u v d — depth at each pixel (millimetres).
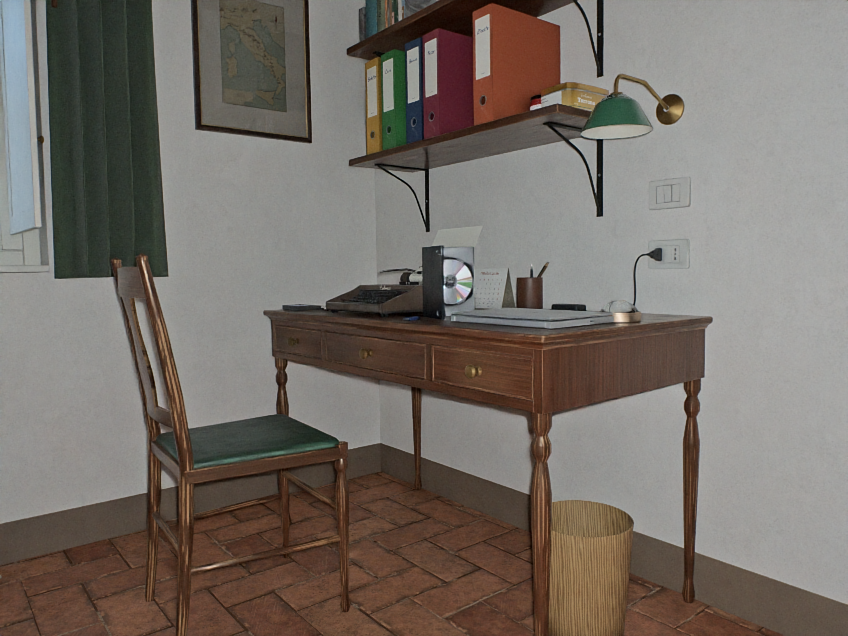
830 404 1427
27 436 2001
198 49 2257
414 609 1683
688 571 1684
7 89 1948
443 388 1498
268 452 1556
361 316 1816
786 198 1475
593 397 1363
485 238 2256
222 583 1841
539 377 1264
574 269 1961
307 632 1581
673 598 1716
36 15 1962
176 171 2247
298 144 2534
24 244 2091
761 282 1530
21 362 1982
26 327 1986
